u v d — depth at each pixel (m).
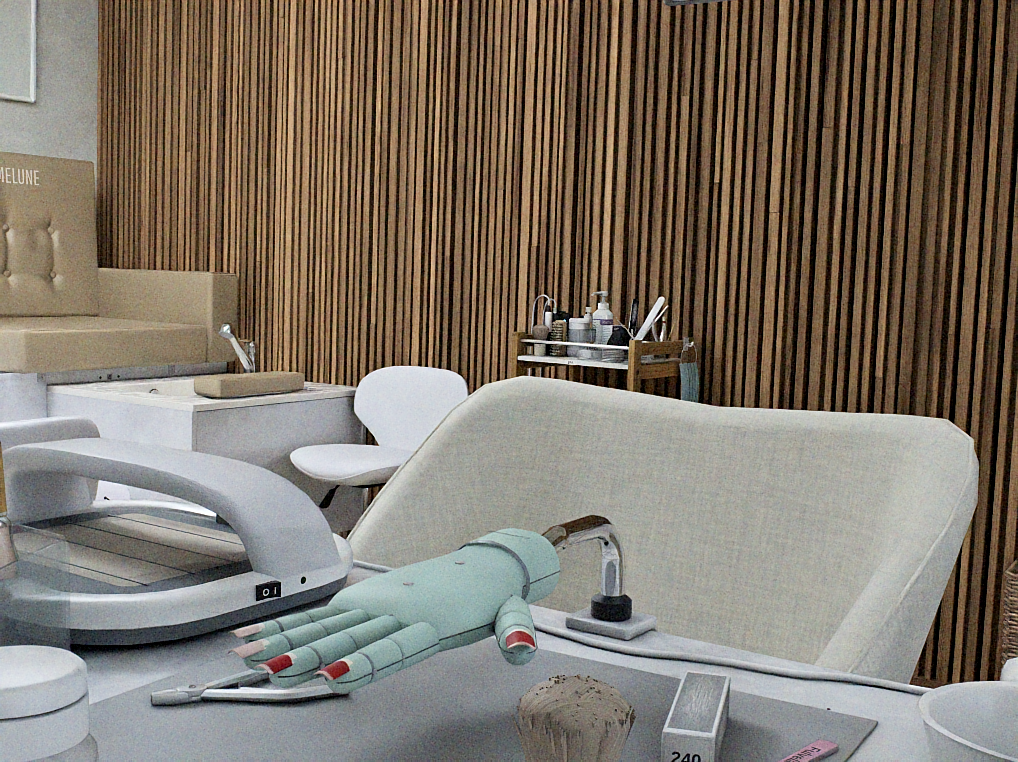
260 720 0.627
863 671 0.914
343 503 3.814
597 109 3.353
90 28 4.500
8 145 4.259
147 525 0.951
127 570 0.811
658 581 1.249
